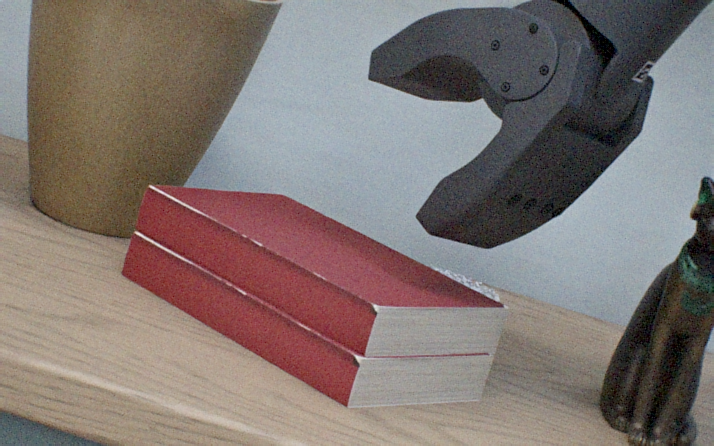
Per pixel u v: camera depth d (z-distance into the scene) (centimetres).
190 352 94.5
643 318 104.6
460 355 99.0
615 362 105.6
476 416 98.5
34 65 109.7
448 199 96.0
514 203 96.7
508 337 116.8
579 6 93.5
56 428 86.9
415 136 128.5
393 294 96.3
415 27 98.4
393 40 99.5
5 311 91.8
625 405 104.5
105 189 109.7
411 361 96.0
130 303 99.7
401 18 127.1
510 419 99.8
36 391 86.5
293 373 95.8
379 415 93.8
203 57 107.2
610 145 98.4
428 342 96.9
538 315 125.0
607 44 95.4
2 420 89.1
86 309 96.3
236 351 97.1
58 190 110.5
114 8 105.2
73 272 102.1
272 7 109.6
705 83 126.6
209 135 111.7
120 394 86.3
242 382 92.4
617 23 92.9
